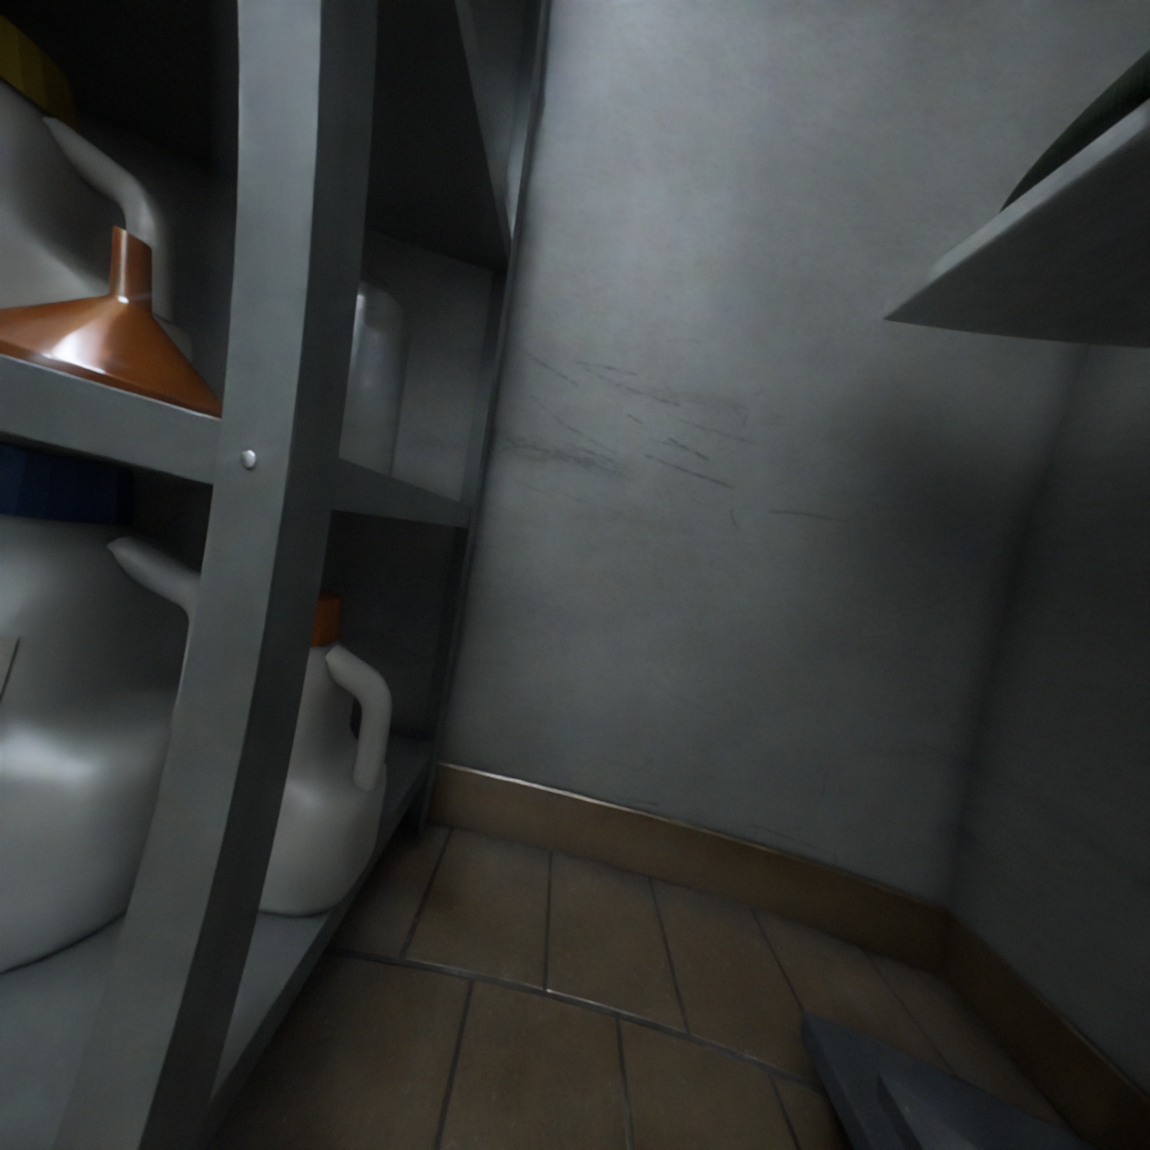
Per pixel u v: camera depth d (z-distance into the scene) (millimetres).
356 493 258
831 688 628
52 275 345
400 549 612
